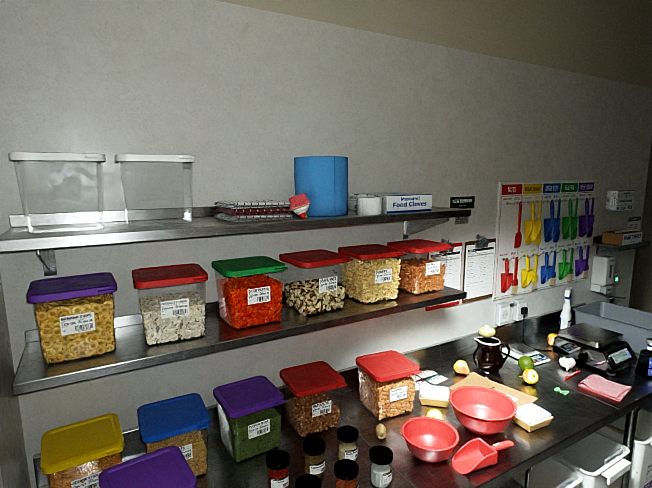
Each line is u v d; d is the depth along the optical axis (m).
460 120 1.962
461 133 1.978
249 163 1.483
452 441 1.394
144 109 1.292
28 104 1.148
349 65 1.627
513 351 2.166
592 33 2.382
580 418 1.612
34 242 0.951
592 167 2.570
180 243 1.403
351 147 1.685
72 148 1.213
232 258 1.502
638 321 2.421
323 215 1.397
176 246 1.398
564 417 1.619
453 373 1.986
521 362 1.986
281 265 1.329
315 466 1.282
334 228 1.699
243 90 1.436
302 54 1.524
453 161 1.977
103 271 1.299
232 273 1.249
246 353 1.583
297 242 1.624
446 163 1.957
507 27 2.034
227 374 1.556
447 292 1.705
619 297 2.759
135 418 1.411
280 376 1.587
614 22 2.474
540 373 1.979
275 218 1.314
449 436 1.419
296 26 1.498
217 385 1.542
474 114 2.002
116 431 1.227
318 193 1.386
